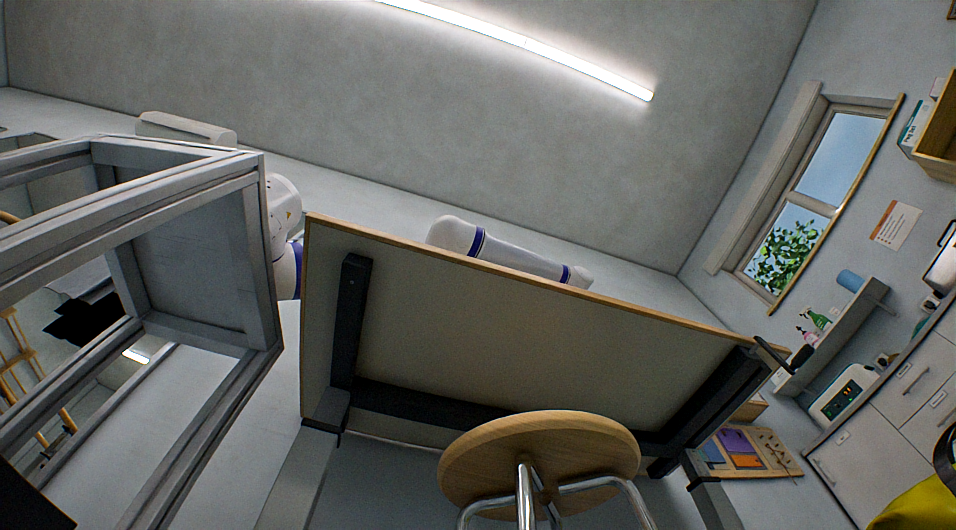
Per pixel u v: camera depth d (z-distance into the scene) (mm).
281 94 2522
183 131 2130
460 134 2725
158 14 2107
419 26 2326
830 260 1819
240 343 523
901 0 1358
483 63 2464
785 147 2310
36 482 394
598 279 2562
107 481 495
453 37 2370
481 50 2418
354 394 712
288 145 2728
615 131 2711
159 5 2072
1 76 2020
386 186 2897
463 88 2552
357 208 2266
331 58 2412
